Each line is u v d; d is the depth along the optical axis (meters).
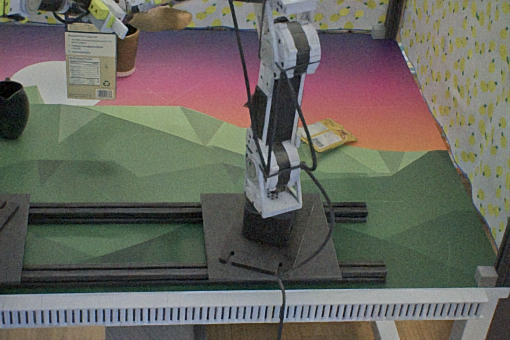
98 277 1.576
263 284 1.627
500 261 1.662
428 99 2.131
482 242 1.771
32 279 1.563
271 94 1.493
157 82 2.120
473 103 1.869
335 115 2.074
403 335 2.620
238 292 1.615
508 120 1.704
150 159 1.889
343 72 2.224
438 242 1.760
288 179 1.587
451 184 1.907
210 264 1.606
